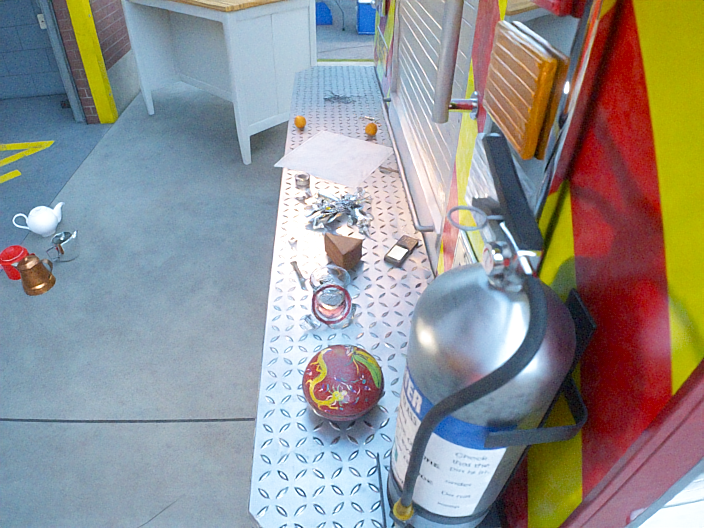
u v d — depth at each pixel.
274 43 2.487
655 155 0.370
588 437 0.485
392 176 1.599
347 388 0.828
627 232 0.415
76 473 1.314
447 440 0.511
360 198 1.459
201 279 1.993
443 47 0.755
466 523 0.664
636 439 0.401
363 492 0.784
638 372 0.401
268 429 0.871
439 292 0.486
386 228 1.369
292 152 1.712
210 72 3.061
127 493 1.282
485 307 0.440
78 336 1.724
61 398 1.511
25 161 2.794
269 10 2.359
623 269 0.423
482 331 0.436
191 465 1.363
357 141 1.794
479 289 0.450
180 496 1.288
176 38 3.135
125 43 3.382
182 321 1.806
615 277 0.436
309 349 1.022
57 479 1.294
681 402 0.346
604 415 0.455
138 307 1.854
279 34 2.483
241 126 2.582
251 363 1.666
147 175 2.654
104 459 1.357
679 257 0.347
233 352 1.701
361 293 1.160
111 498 1.266
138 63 3.055
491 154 0.460
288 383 0.952
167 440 1.421
